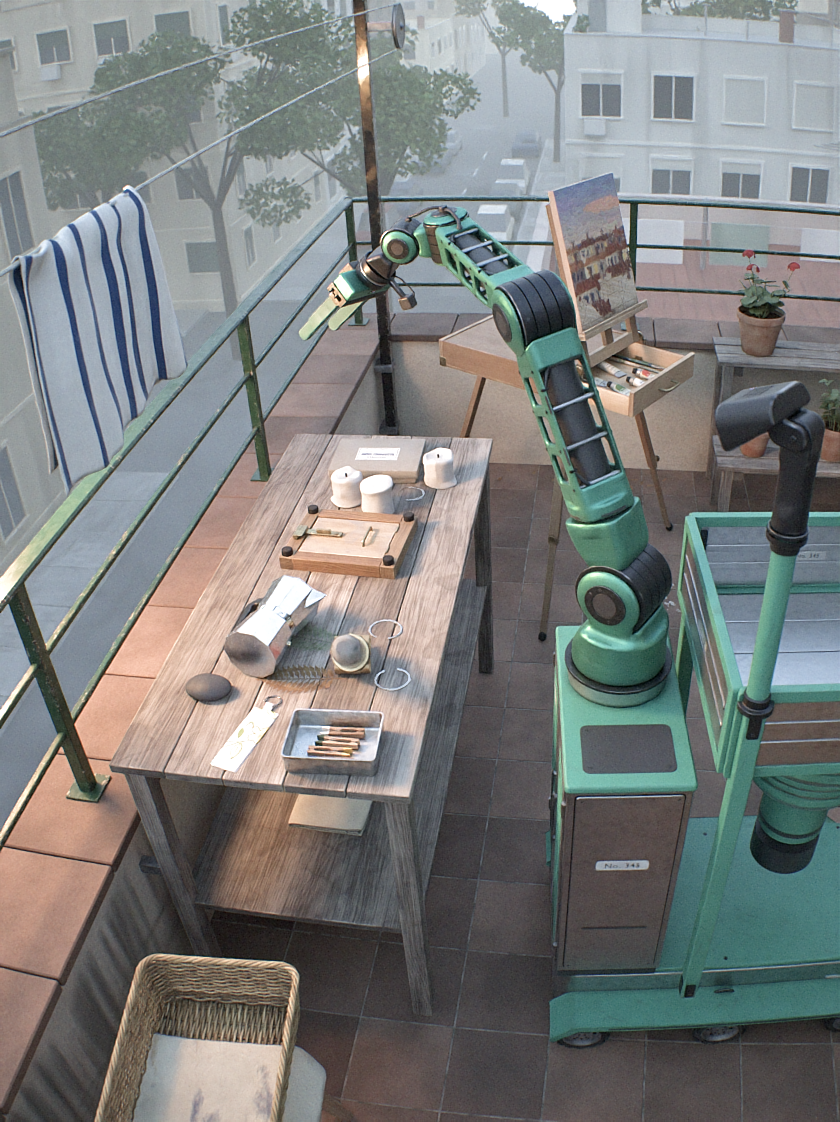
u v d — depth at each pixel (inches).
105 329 48.57
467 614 101.92
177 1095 53.40
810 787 61.86
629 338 111.95
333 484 87.54
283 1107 51.94
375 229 130.77
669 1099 69.11
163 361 56.12
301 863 75.93
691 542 63.96
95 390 47.27
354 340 141.97
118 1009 66.69
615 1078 71.13
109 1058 64.76
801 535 44.43
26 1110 52.89
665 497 143.35
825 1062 70.16
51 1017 57.00
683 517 138.65
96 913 62.38
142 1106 52.64
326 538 82.42
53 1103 56.26
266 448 107.52
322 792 60.88
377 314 137.96
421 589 77.75
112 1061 51.34
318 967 81.35
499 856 91.03
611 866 61.94
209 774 61.92
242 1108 52.78
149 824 67.15
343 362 135.26
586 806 58.69
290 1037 53.21
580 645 62.69
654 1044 73.42
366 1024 76.49
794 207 127.85
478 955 81.89
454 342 115.31
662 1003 70.63
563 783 59.39
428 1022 76.49
